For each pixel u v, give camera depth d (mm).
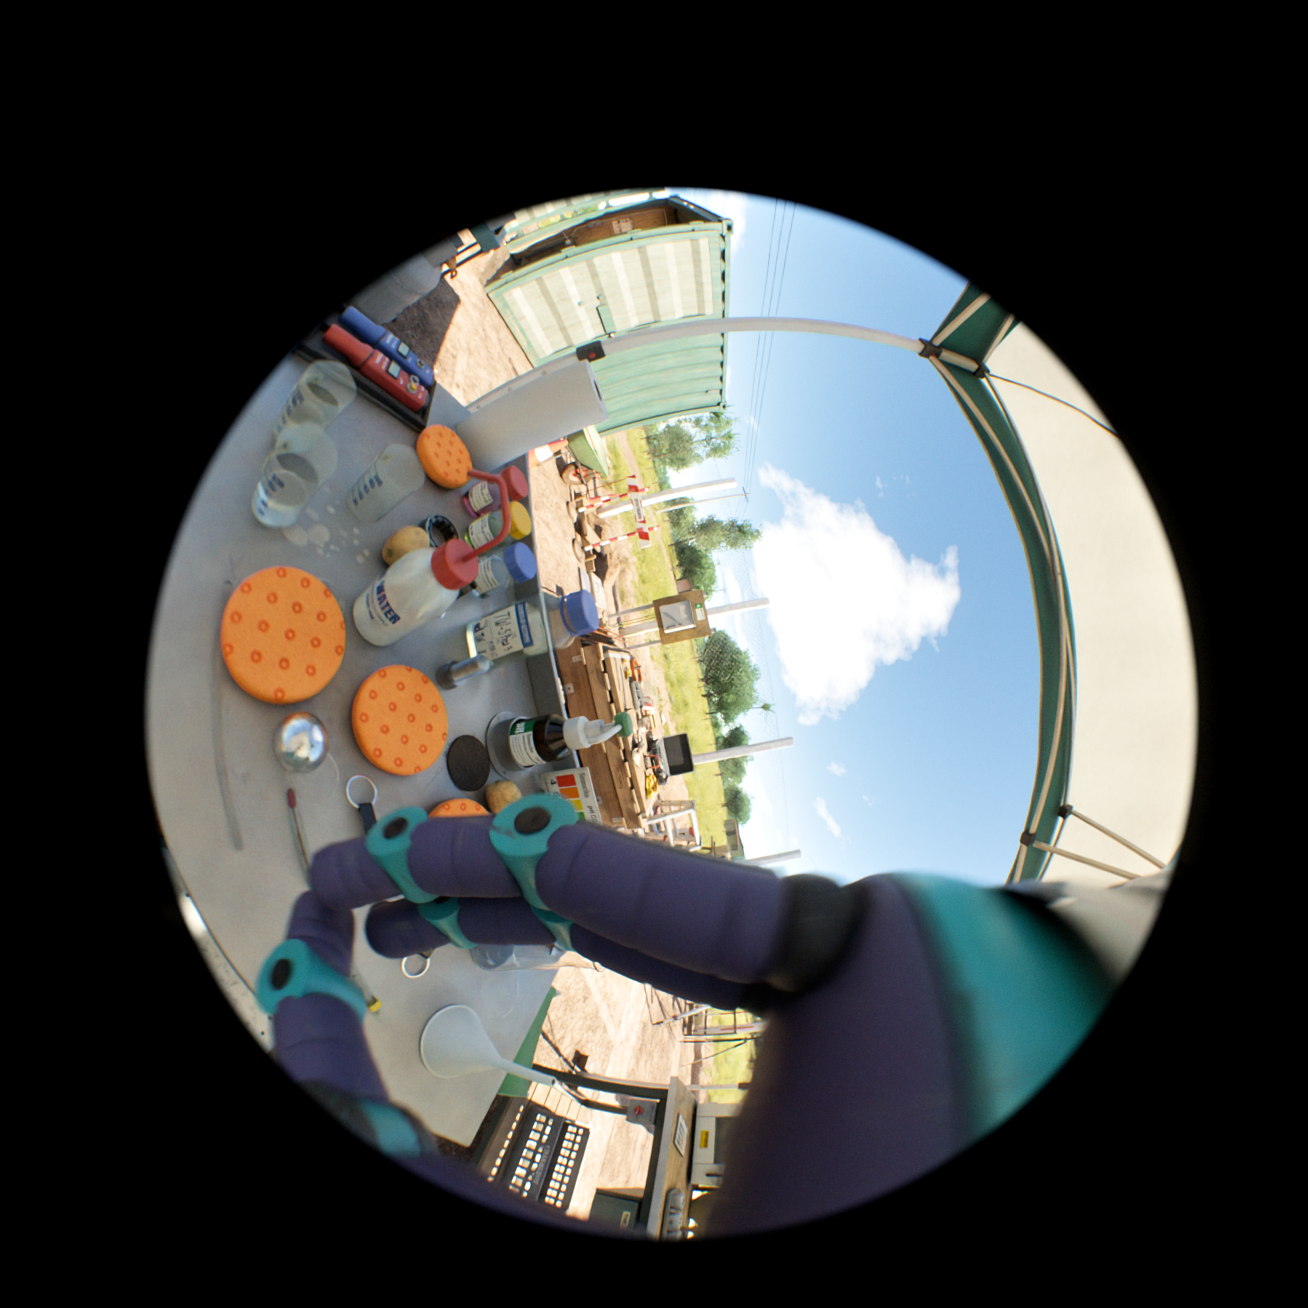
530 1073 110
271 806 75
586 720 358
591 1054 1066
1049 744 392
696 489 3531
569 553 2567
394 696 184
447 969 168
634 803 1754
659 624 3368
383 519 174
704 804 11864
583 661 1644
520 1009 222
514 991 230
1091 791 297
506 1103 356
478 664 257
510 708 389
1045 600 340
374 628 163
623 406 2792
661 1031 2127
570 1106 535
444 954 174
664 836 2806
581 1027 1128
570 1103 550
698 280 868
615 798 1818
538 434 291
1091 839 272
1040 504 259
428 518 220
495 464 323
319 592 109
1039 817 383
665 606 3184
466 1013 151
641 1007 1935
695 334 330
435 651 260
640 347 1813
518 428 269
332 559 127
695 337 1716
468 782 281
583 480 2569
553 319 1130
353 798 144
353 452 112
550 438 311
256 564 59
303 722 95
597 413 282
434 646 259
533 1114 373
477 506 302
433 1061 90
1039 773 406
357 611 153
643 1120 358
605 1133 678
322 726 111
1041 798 380
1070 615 321
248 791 60
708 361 2102
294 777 97
